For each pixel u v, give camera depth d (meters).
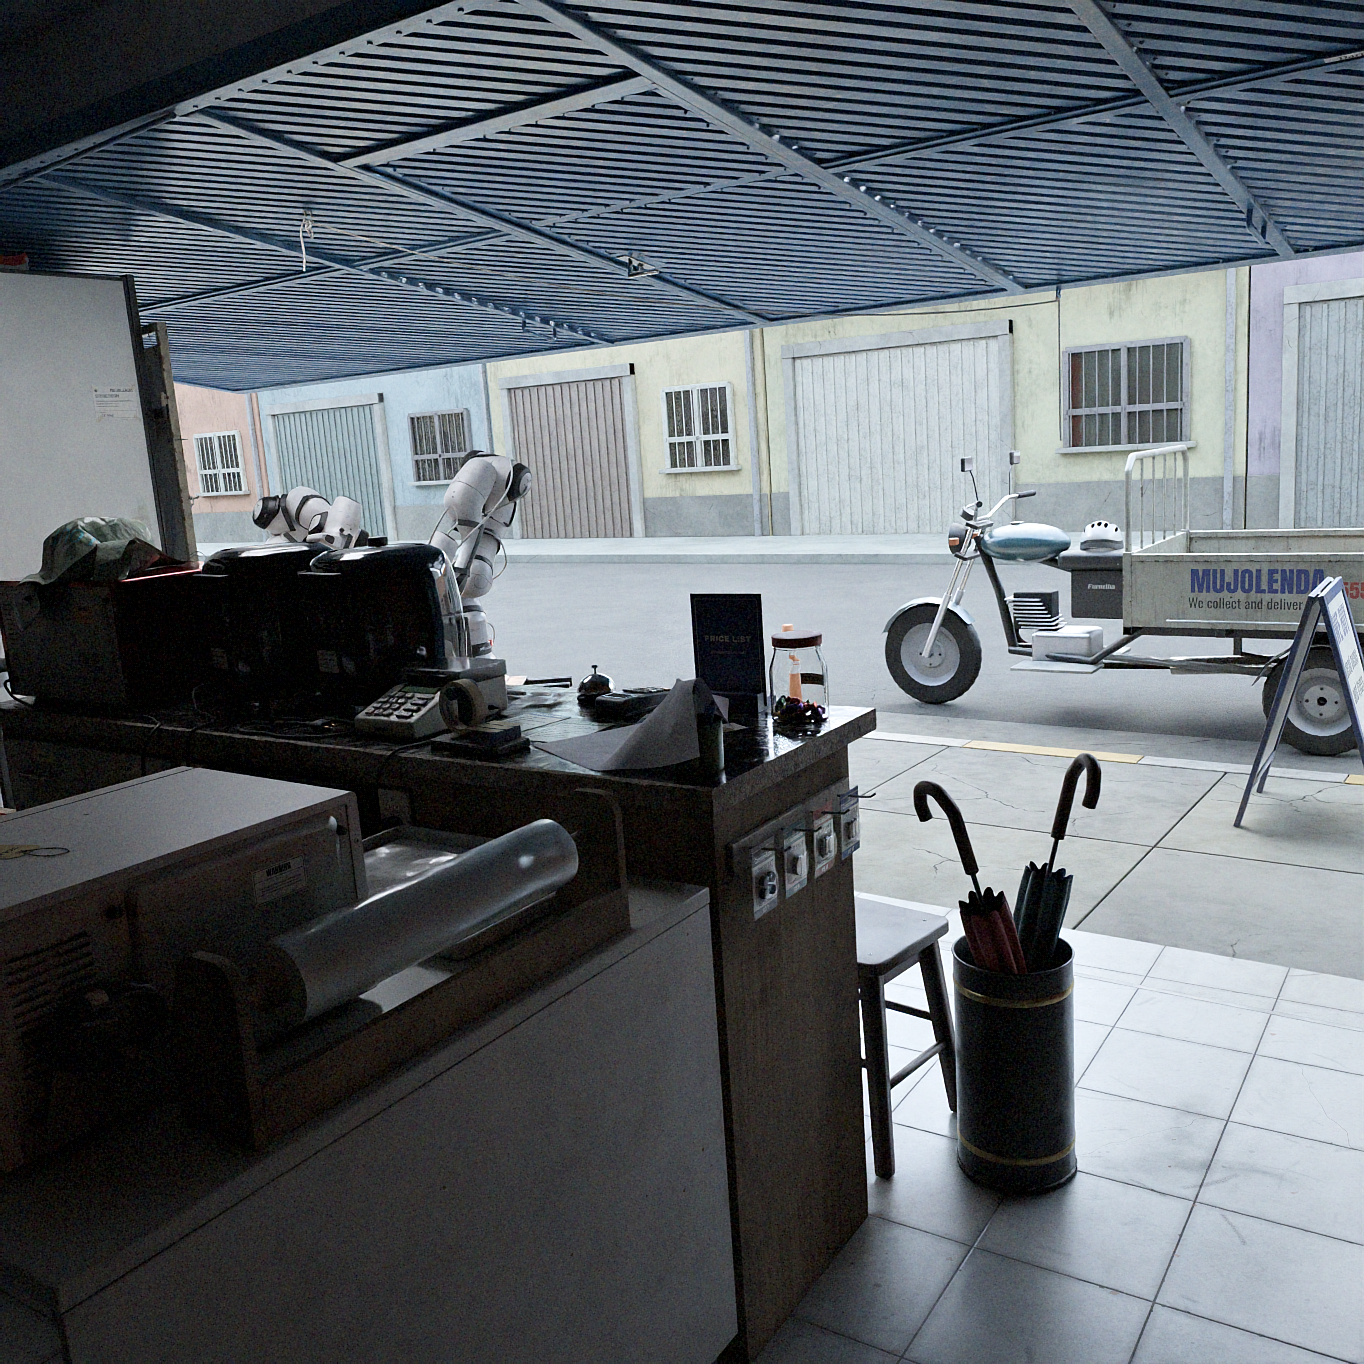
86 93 5.455
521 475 3.650
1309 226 3.579
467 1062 1.419
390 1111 1.323
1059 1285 2.176
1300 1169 2.457
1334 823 4.432
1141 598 5.511
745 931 1.956
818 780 2.139
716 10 2.375
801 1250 2.171
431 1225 1.383
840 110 2.851
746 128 2.921
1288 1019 3.054
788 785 2.051
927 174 3.237
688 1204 1.829
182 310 5.033
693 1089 1.826
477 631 3.741
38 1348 2.193
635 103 2.837
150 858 1.275
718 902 1.885
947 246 3.821
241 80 2.687
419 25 2.448
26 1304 2.313
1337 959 3.361
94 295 4.156
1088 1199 2.408
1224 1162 2.496
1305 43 2.446
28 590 2.829
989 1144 2.446
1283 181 3.228
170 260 4.277
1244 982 3.264
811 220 3.660
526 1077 1.507
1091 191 3.340
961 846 2.316
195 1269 1.131
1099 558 5.977
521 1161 1.507
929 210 3.527
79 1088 1.225
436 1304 1.395
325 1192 1.253
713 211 3.589
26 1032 1.200
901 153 3.057
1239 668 5.835
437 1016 1.399
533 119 2.937
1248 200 3.329
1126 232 3.685
